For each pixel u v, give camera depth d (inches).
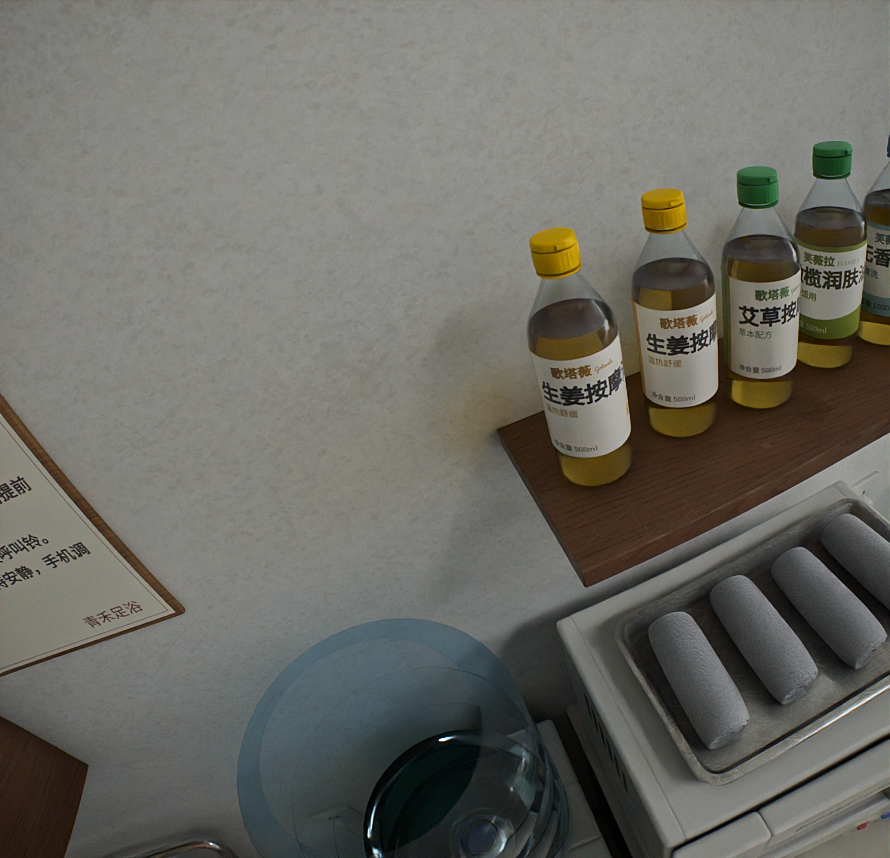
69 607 21.32
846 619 19.23
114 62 12.51
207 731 28.95
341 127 15.10
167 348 17.24
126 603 21.95
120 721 26.85
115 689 25.32
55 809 24.96
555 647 32.12
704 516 16.04
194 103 13.67
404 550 24.59
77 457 18.31
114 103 13.05
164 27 12.40
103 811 31.95
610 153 17.38
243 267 16.57
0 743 23.73
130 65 12.66
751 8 15.51
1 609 20.48
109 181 14.10
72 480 18.72
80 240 14.70
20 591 20.25
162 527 20.82
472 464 22.93
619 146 17.31
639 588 26.25
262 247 16.40
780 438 17.33
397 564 24.96
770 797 17.18
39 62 12.03
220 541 21.88
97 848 34.70
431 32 14.18
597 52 15.44
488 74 15.20
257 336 17.87
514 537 25.90
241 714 28.66
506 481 23.89
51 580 20.35
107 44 12.24
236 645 25.42
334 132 15.13
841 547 22.27
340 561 24.02
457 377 20.59
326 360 18.95
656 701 20.50
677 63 16.10
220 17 12.63
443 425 21.56
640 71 16.03
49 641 22.08
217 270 16.40
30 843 23.12
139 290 16.02
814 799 16.55
